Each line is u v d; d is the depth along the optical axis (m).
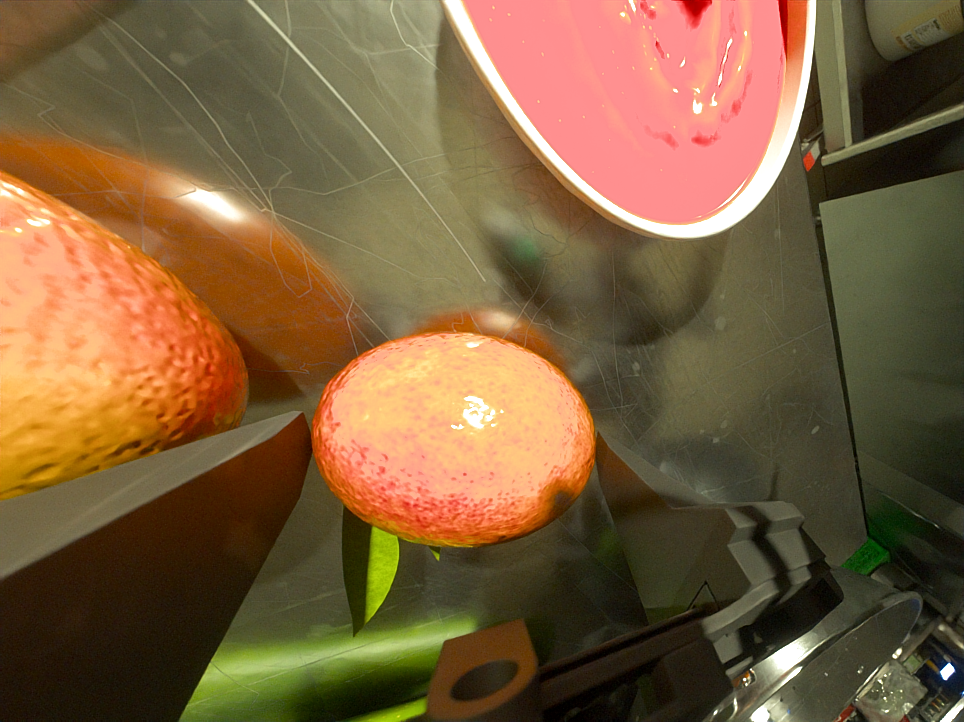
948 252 0.723
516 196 0.102
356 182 0.086
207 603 0.053
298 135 0.078
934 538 1.702
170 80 0.067
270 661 0.132
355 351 0.101
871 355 1.147
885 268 0.874
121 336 0.053
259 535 0.062
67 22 0.060
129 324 0.054
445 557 0.148
